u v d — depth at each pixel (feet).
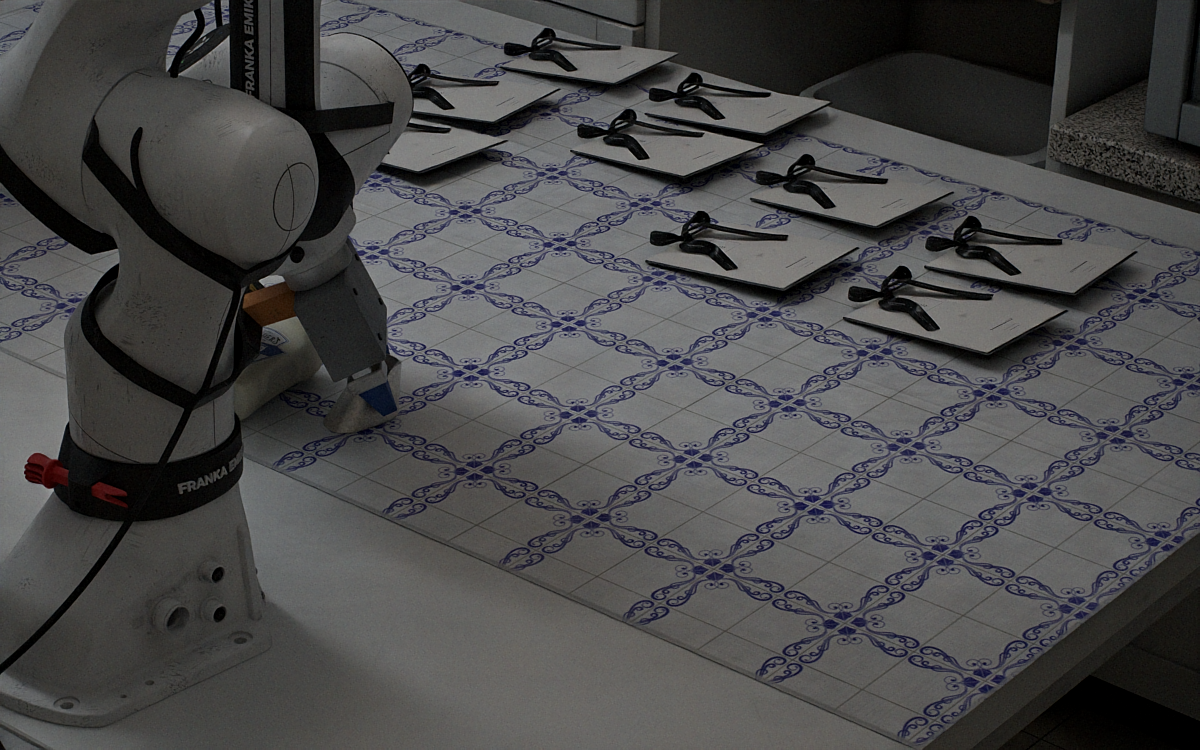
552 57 9.608
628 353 7.598
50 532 6.036
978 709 6.065
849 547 6.656
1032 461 7.072
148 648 6.034
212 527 6.088
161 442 5.970
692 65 10.784
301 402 7.293
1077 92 9.485
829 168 8.803
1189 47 8.933
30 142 5.783
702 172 8.799
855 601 6.429
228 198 5.579
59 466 6.045
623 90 9.457
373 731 5.911
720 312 7.850
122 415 5.939
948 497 6.891
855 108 11.056
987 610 6.404
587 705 6.018
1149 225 8.489
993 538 6.709
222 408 6.048
